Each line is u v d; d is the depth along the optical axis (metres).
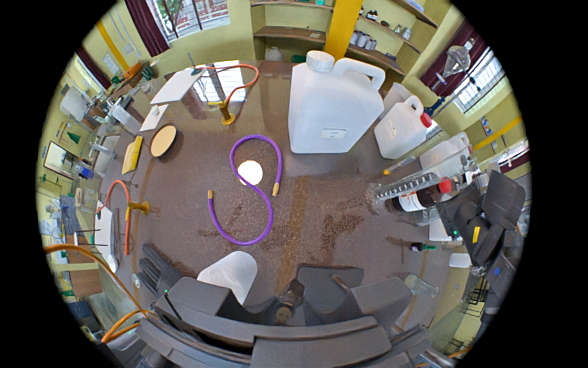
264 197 0.371
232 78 0.513
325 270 0.316
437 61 0.465
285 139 0.429
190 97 0.483
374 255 0.346
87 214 0.291
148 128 0.435
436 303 0.255
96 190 0.344
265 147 0.419
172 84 0.518
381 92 0.539
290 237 0.357
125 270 0.272
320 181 0.398
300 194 0.387
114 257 0.265
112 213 0.329
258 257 0.341
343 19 0.641
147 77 1.114
